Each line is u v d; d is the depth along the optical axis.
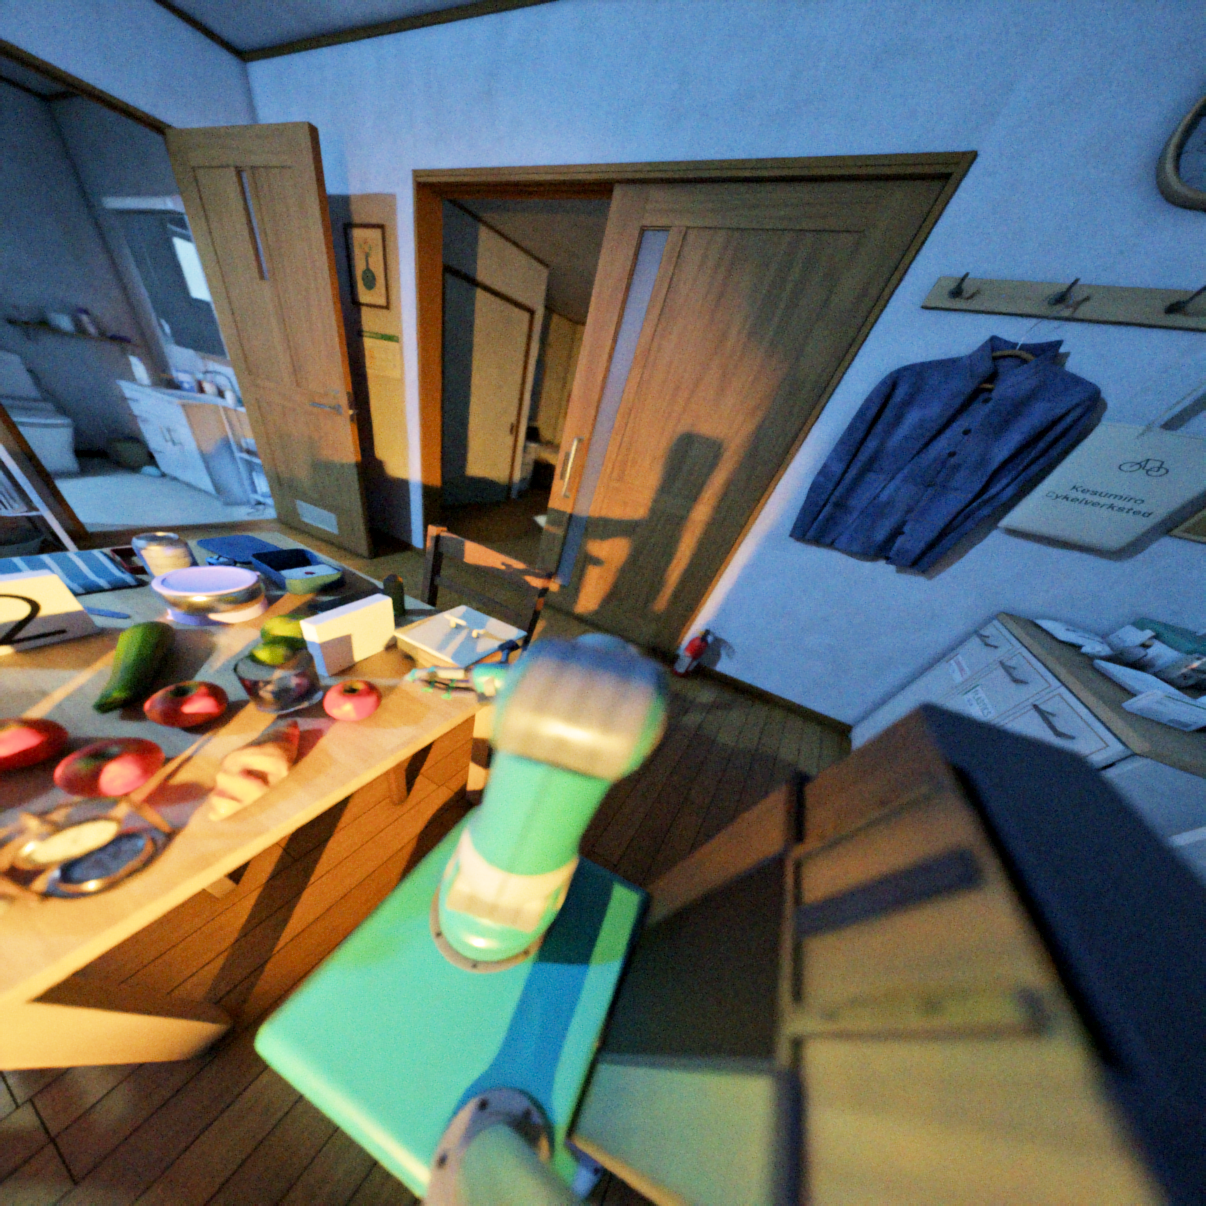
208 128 1.364
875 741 0.252
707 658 1.830
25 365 2.522
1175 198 0.752
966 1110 0.109
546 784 0.209
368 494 2.467
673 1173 0.190
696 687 1.763
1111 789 0.189
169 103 1.432
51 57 1.235
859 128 0.899
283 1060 0.324
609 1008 0.390
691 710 1.607
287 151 1.280
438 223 1.536
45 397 2.648
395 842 0.932
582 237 2.406
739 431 1.330
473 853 0.281
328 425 1.864
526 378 3.446
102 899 0.312
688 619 1.793
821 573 1.407
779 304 1.125
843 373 1.112
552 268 3.046
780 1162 0.143
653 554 1.721
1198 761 0.591
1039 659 0.942
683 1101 0.214
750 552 1.493
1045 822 0.160
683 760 1.349
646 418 1.455
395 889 0.449
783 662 1.652
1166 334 0.839
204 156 1.427
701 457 1.429
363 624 0.588
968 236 0.899
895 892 0.168
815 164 0.950
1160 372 0.865
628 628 1.994
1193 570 0.983
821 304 1.084
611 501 1.692
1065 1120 0.092
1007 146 0.820
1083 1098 0.092
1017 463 1.005
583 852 0.998
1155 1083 0.091
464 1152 0.288
